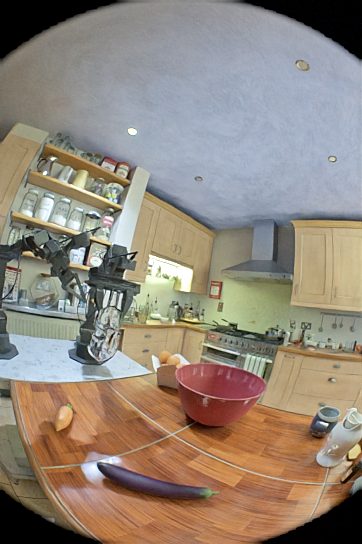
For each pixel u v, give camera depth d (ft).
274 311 7.637
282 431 1.206
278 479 0.537
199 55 1.434
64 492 0.259
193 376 2.019
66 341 3.079
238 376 1.990
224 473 0.729
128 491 0.475
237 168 4.904
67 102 2.429
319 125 2.210
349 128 1.736
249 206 7.073
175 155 4.830
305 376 4.568
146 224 7.057
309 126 2.396
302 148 3.179
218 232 10.429
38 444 0.576
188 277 9.306
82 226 5.129
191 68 1.798
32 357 1.918
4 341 1.585
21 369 1.490
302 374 4.662
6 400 2.694
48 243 1.265
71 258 4.450
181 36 0.966
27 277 3.955
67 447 0.708
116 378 2.187
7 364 1.400
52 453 0.568
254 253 7.916
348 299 4.737
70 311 4.290
